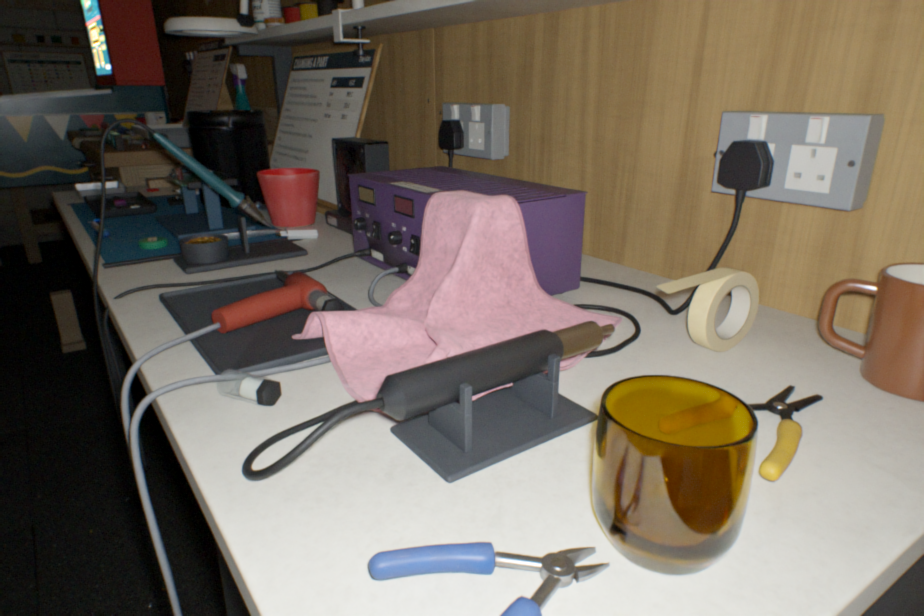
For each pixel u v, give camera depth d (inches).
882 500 14.99
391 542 13.64
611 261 35.06
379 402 15.34
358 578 12.66
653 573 12.76
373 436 17.74
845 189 22.92
